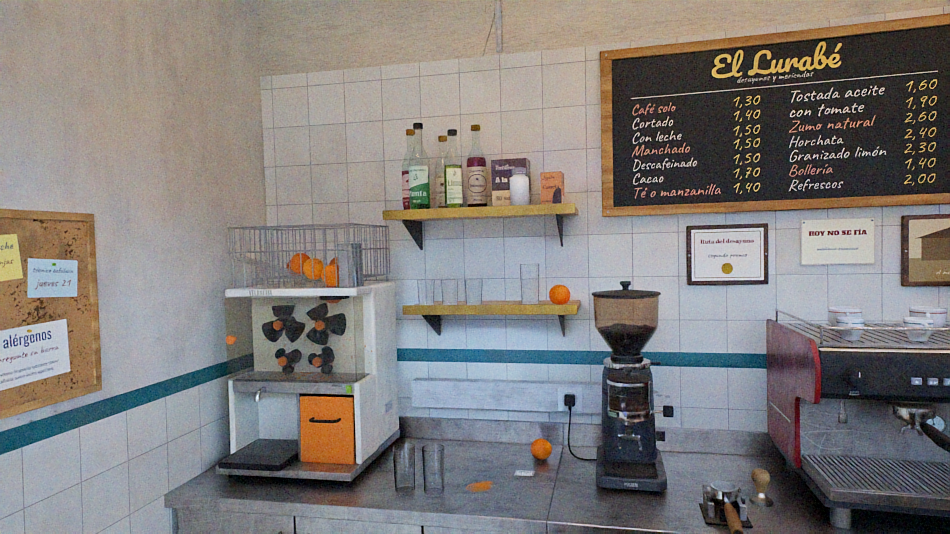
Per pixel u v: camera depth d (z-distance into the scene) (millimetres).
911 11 1899
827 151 1943
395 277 2303
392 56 2275
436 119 2241
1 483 1372
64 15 1552
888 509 1487
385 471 1973
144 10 1812
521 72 2165
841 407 1585
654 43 2063
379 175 2299
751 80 1982
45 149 1489
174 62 1927
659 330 2100
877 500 1473
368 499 1760
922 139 1887
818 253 1974
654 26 2068
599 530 1565
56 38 1527
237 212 2228
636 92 2061
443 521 1657
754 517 1597
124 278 1713
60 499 1512
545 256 2175
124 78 1730
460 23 2213
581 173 2134
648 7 2070
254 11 2367
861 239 1946
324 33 2330
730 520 1474
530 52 2155
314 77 2339
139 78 1784
